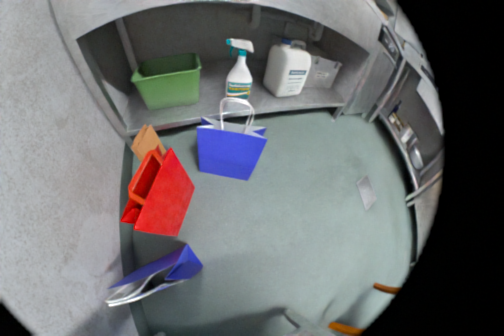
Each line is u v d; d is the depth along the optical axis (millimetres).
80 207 279
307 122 757
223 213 532
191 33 711
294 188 547
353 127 700
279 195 542
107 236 347
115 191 482
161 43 736
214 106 587
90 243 263
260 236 460
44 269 91
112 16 198
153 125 555
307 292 258
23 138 138
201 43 778
